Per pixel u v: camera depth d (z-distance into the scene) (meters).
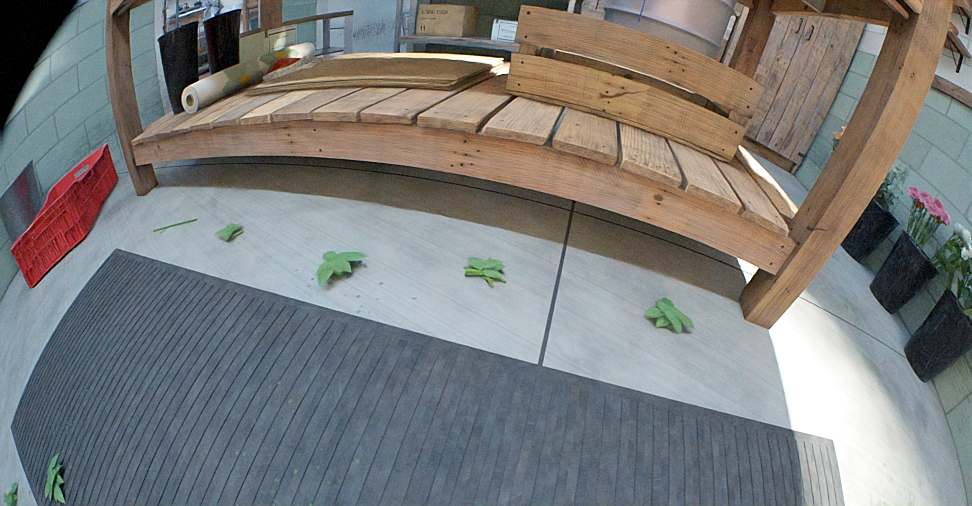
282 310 0.447
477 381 0.439
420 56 0.777
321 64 0.699
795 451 0.456
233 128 0.465
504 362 0.466
